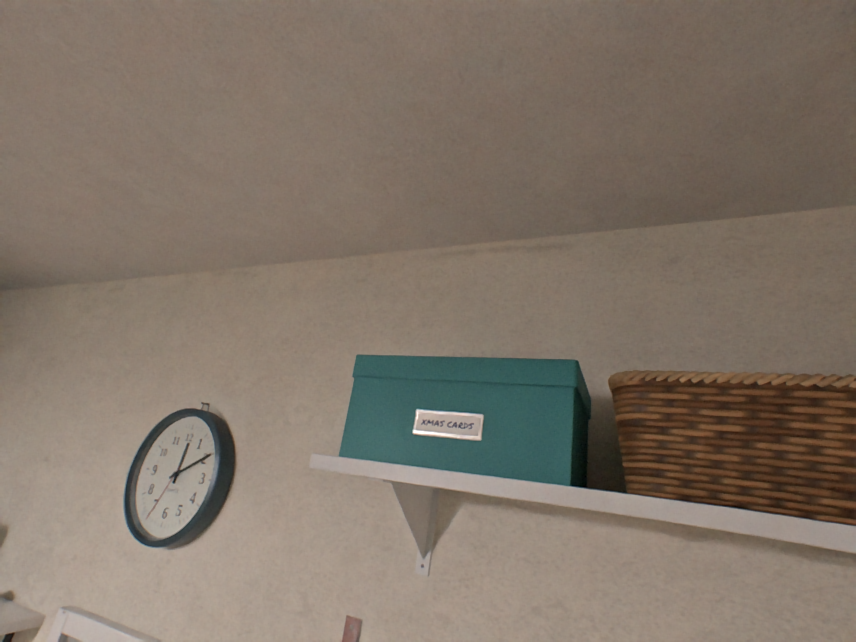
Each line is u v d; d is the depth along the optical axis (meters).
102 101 0.622
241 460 0.875
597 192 0.652
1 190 0.901
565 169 0.617
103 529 0.957
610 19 0.422
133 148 0.709
